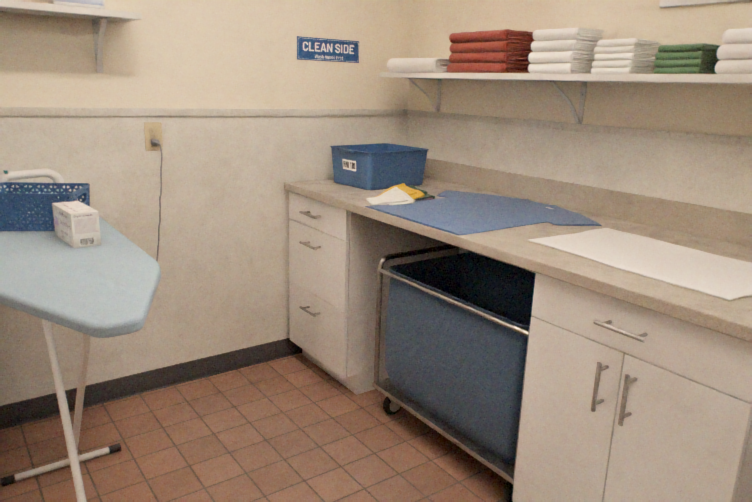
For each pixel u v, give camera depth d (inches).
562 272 64.83
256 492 83.14
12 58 85.90
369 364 109.86
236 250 112.26
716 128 78.76
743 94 75.75
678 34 81.11
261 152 110.60
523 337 75.62
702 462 56.27
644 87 85.72
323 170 119.03
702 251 72.85
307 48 111.06
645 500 61.57
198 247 107.88
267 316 119.40
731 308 54.48
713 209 79.53
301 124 113.95
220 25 101.28
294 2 107.78
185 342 110.68
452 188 112.76
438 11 116.59
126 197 98.86
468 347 83.44
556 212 93.07
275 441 94.88
